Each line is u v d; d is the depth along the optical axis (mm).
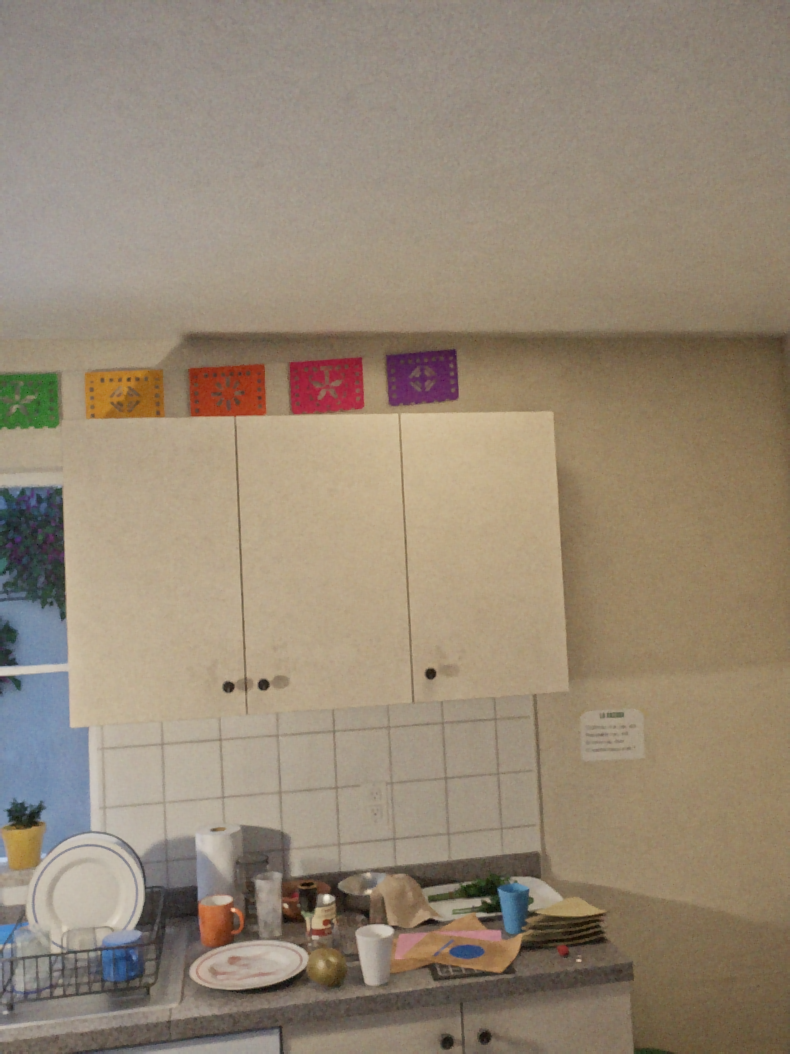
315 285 2168
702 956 2724
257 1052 1912
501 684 2328
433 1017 1985
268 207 1711
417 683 2292
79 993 1948
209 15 1132
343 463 2292
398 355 2658
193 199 1660
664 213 1832
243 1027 1896
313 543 2268
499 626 2336
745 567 2819
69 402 2508
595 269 2151
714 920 2737
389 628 2288
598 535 2744
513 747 2659
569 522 2731
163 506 2212
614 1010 2054
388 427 2317
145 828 2475
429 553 2316
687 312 2550
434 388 2669
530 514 2367
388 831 2585
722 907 2744
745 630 2807
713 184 1704
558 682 2354
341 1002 1933
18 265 1945
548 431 2388
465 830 2622
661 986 2698
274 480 2261
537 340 2746
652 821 2722
